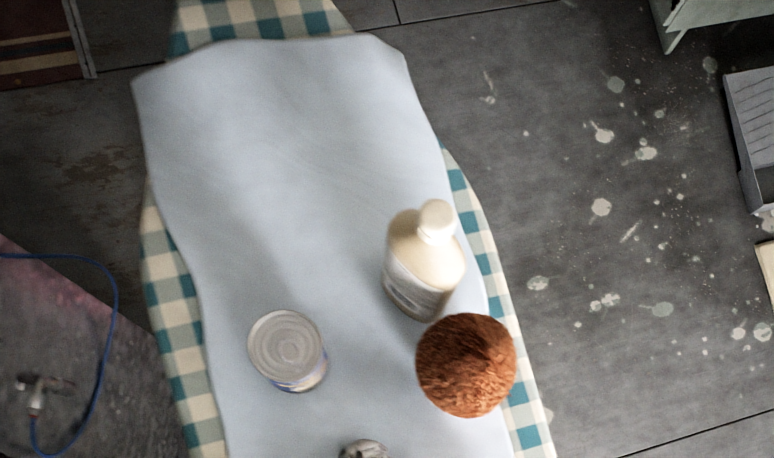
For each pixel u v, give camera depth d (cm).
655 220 172.2
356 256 68.9
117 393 107.0
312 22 69.5
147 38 150.5
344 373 67.9
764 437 174.6
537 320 164.5
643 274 170.7
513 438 71.1
